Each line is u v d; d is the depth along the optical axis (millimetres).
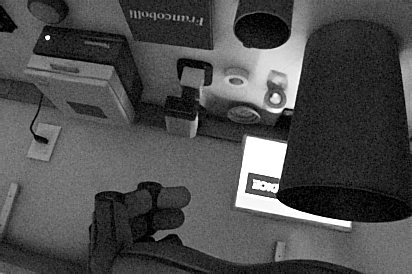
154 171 924
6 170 921
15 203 888
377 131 382
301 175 391
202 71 712
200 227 873
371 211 542
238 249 854
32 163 929
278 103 732
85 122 974
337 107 408
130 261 83
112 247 91
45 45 646
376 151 368
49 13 578
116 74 654
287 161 441
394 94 422
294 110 495
